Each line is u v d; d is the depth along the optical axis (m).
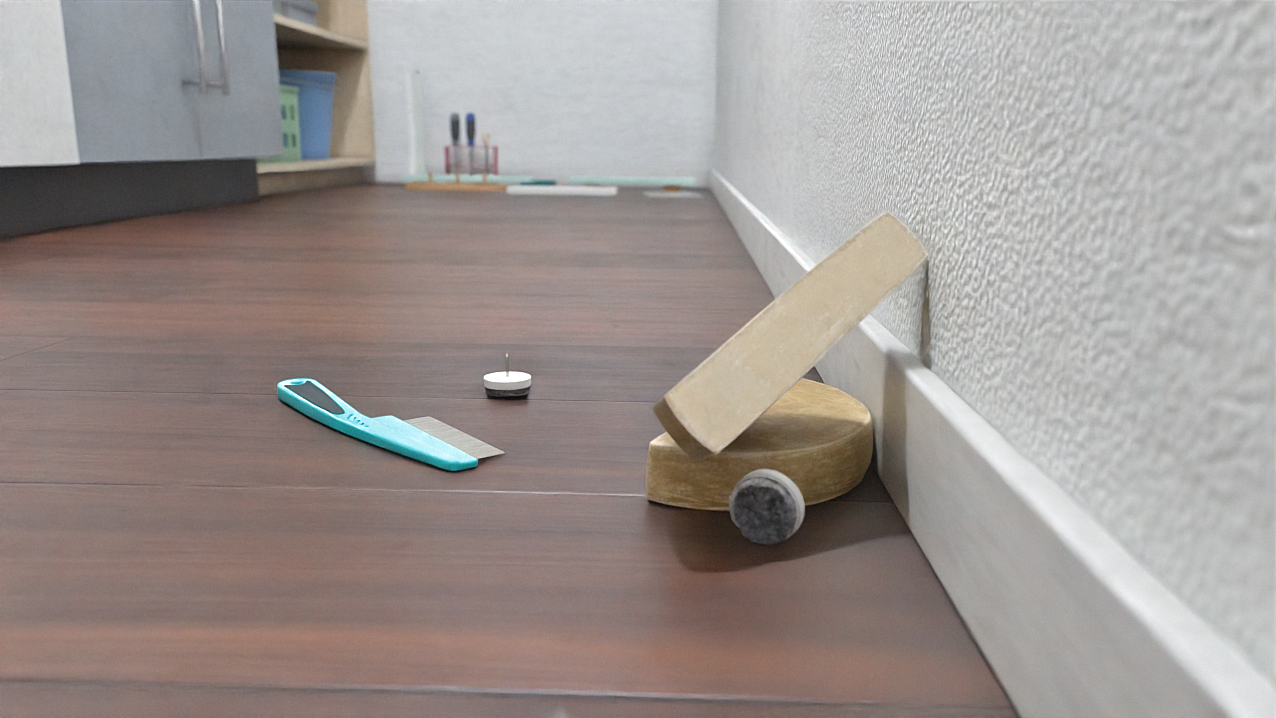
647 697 0.279
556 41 3.342
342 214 1.999
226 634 0.313
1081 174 0.265
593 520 0.407
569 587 0.346
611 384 0.635
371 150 3.364
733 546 0.383
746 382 0.378
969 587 0.316
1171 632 0.193
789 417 0.458
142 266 1.173
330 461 0.478
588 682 0.286
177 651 0.302
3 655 0.300
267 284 1.046
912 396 0.396
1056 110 0.284
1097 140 0.255
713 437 0.366
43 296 0.950
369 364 0.683
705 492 0.418
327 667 0.293
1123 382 0.238
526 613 0.327
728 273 1.176
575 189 2.838
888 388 0.442
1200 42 0.207
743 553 0.376
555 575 0.356
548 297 0.982
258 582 0.349
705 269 1.211
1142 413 0.228
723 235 1.652
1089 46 0.262
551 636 0.312
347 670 0.292
